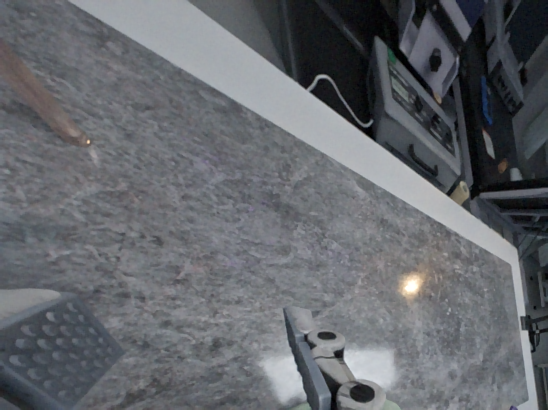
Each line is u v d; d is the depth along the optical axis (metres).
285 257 0.230
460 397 0.421
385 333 0.312
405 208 0.365
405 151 0.574
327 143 0.278
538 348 2.734
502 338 0.575
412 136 0.541
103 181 0.154
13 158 0.131
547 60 1.796
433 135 0.581
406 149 0.569
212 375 0.183
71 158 0.145
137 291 0.159
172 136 0.180
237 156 0.209
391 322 0.321
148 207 0.167
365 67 0.566
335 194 0.278
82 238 0.145
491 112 1.061
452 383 0.408
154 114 0.174
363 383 0.057
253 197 0.215
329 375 0.058
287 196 0.237
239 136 0.212
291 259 0.234
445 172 0.657
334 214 0.274
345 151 0.295
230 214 0.201
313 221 0.255
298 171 0.248
